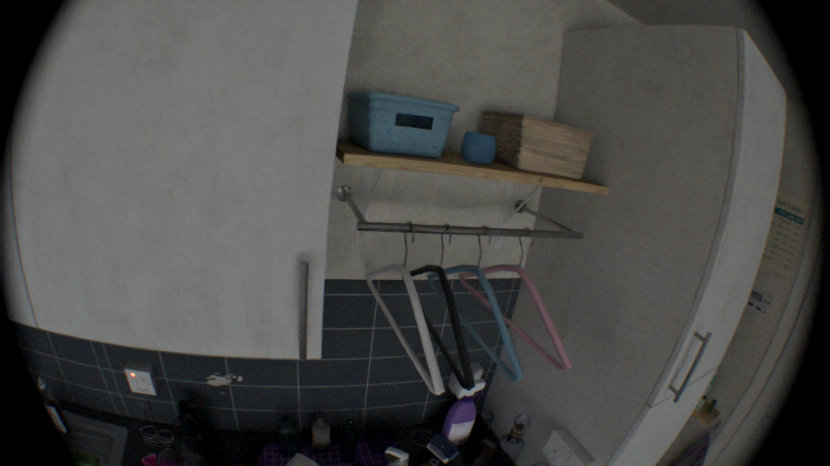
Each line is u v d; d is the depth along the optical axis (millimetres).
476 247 1059
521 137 747
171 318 518
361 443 1073
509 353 637
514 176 711
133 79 395
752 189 528
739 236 550
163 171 454
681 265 607
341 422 1105
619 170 783
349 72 812
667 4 772
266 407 1003
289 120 496
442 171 662
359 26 783
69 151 381
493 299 707
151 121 426
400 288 1014
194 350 547
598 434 748
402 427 1179
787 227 956
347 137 859
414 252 1003
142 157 436
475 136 957
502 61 914
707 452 1138
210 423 960
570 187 764
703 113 544
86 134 388
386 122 641
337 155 673
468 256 1060
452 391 1148
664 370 610
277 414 1022
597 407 773
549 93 985
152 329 511
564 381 906
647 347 665
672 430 780
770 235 1053
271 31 447
